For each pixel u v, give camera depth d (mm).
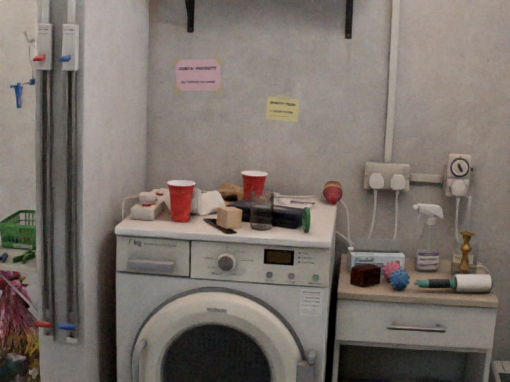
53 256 2395
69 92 2293
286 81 2932
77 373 2453
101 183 2508
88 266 2424
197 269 2459
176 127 3004
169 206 2605
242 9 2905
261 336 2427
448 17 2829
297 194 2998
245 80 2947
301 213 2522
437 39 2847
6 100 3059
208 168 3018
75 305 2396
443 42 2846
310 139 2958
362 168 2955
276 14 2894
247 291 2457
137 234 2449
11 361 2893
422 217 2961
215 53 2942
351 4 2856
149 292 2493
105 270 2598
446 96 2878
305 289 2436
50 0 2262
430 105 2890
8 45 3021
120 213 2734
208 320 2439
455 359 3012
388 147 2916
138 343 2484
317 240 2394
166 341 2466
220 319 2433
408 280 2595
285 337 2427
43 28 2250
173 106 2992
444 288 2638
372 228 2933
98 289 2534
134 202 2902
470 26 2826
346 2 2857
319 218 2647
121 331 2525
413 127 2910
